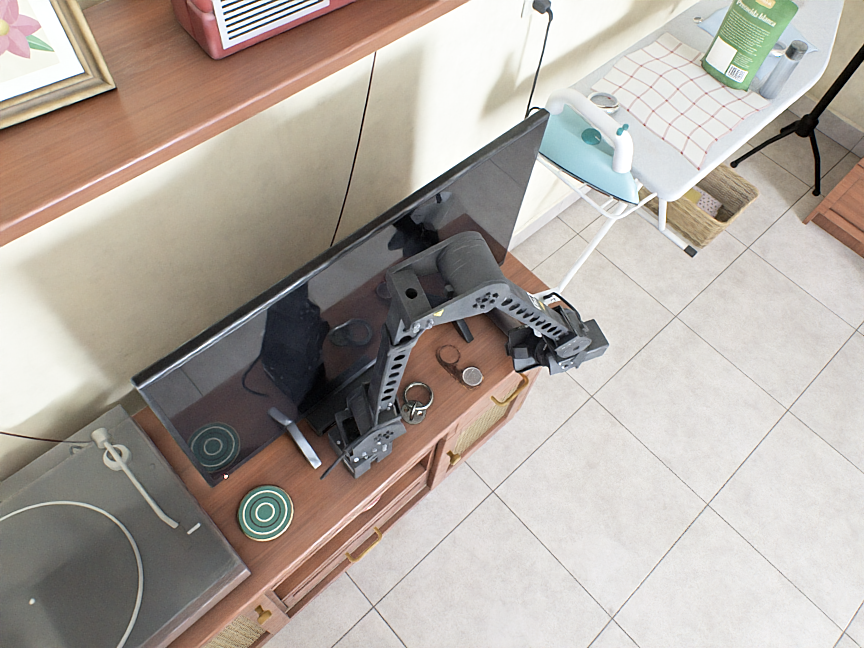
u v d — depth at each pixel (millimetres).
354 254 922
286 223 1262
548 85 1650
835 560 1903
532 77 1561
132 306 1115
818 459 2051
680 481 1974
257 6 664
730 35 1471
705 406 2103
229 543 1153
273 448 1242
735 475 2000
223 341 836
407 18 749
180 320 1238
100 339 1116
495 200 1151
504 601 1766
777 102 1548
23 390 1071
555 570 1816
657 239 2419
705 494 1962
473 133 1545
